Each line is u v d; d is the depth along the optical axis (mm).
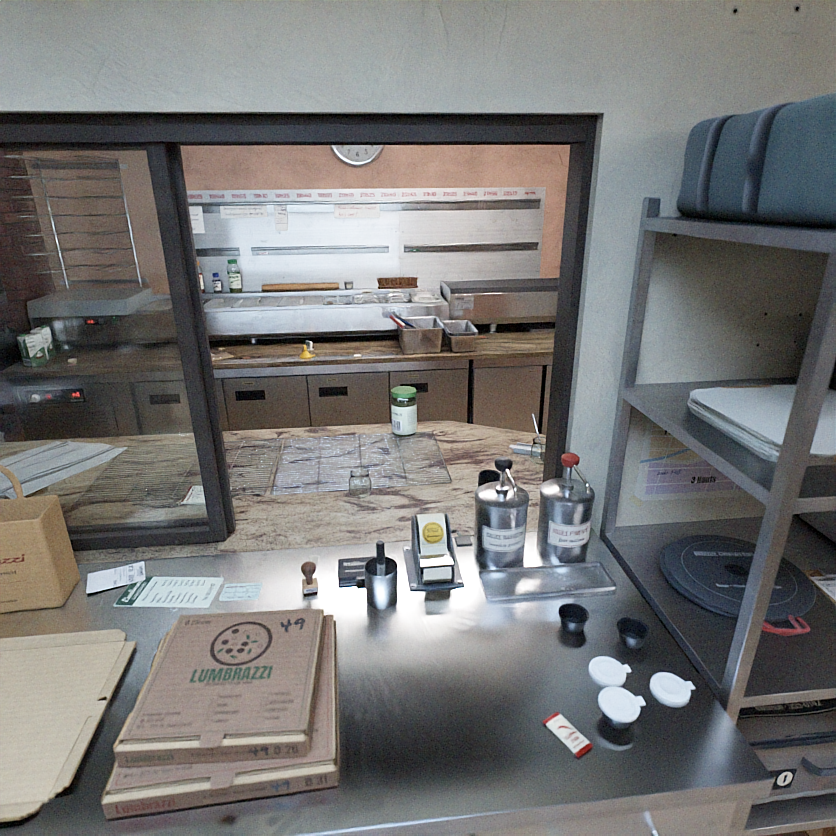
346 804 826
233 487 1722
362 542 1444
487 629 1153
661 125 1156
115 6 988
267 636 1032
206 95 1052
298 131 1116
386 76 1072
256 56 1038
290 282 3722
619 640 1121
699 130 1073
